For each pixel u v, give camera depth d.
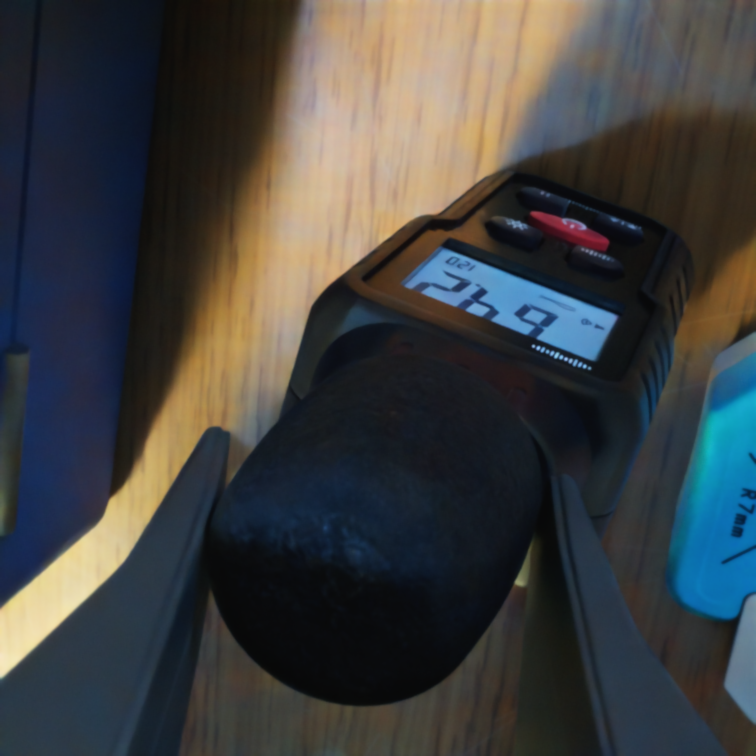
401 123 0.282
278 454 0.148
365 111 0.283
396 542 0.143
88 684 0.130
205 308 0.310
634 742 0.133
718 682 0.301
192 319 0.312
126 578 0.143
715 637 0.298
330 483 0.143
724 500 0.252
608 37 0.263
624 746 0.133
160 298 0.313
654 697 0.139
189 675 0.164
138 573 0.144
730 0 0.254
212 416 0.319
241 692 0.343
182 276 0.309
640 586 0.300
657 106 0.265
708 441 0.250
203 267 0.307
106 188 0.281
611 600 0.151
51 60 0.246
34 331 0.269
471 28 0.271
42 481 0.291
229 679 0.343
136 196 0.296
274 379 0.310
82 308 0.286
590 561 0.156
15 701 0.127
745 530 0.253
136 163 0.291
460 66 0.274
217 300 0.308
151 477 0.330
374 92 0.281
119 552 0.340
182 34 0.290
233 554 0.149
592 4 0.262
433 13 0.272
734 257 0.270
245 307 0.307
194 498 0.156
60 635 0.135
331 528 0.144
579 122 0.270
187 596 0.149
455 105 0.277
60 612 0.352
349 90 0.283
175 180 0.302
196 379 0.317
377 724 0.333
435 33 0.273
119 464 0.331
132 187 0.292
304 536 0.146
